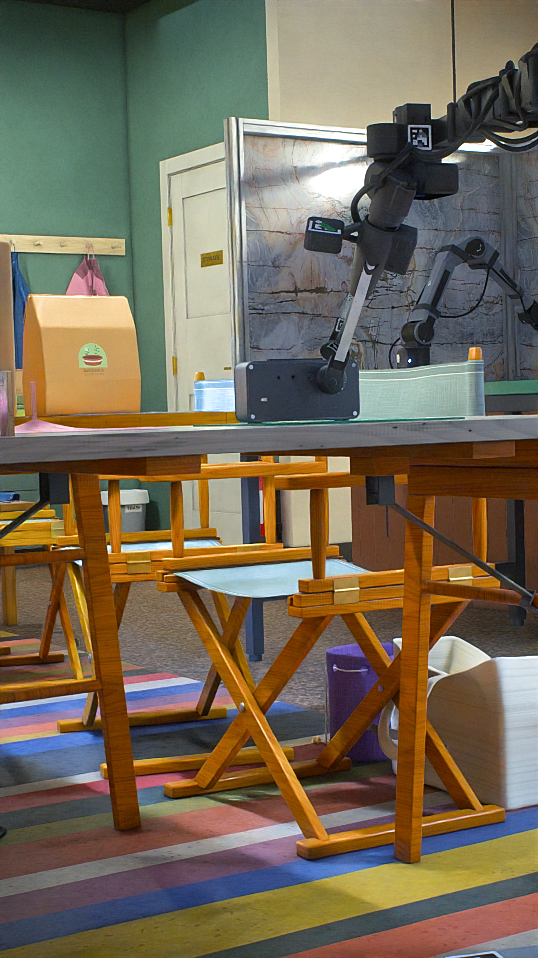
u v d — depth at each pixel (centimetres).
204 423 245.9
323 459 324.7
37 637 540.9
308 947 220.4
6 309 231.0
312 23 754.8
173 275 840.4
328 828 282.6
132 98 868.9
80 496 279.6
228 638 356.0
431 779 311.1
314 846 263.0
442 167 189.6
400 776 260.0
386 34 778.9
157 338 858.5
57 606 457.3
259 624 474.5
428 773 312.2
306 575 308.5
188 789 308.8
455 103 186.7
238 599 347.0
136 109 865.6
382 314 504.2
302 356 487.3
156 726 379.9
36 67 844.9
